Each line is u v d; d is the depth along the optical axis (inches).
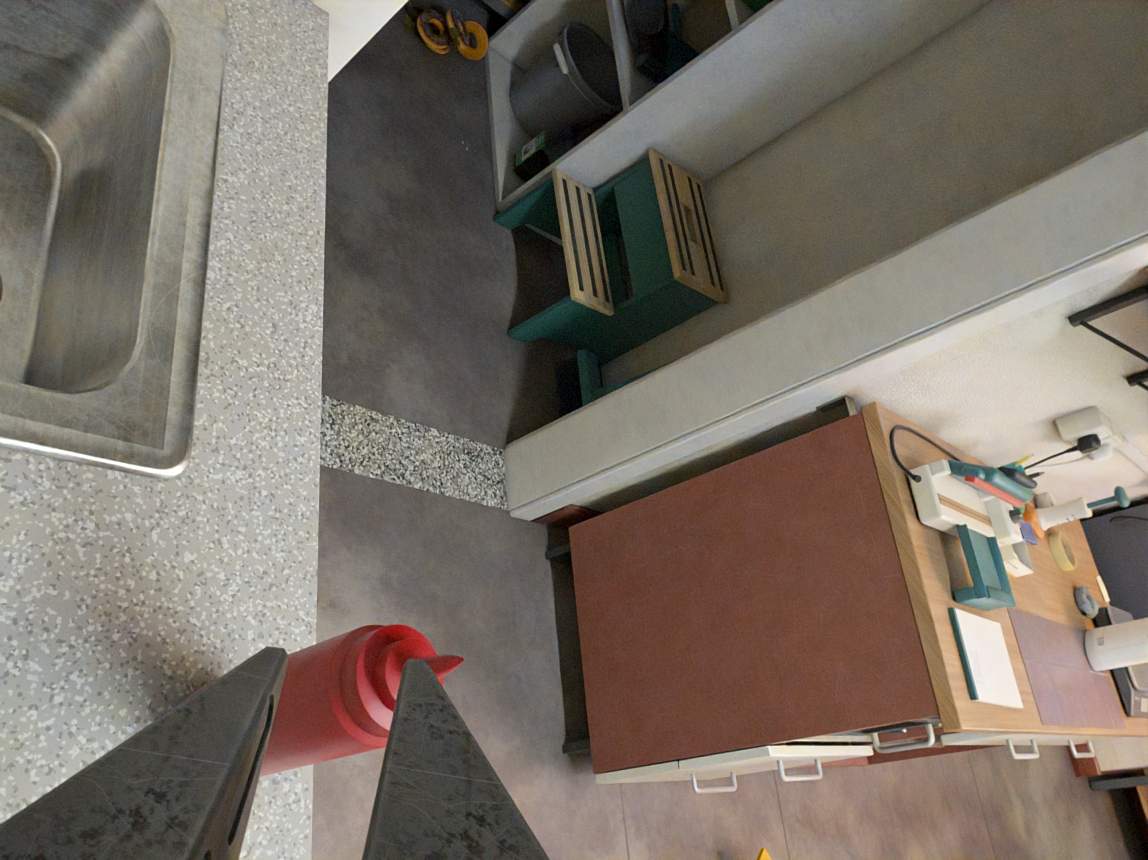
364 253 79.88
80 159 28.66
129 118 26.74
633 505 76.60
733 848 87.58
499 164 99.20
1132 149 52.03
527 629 77.94
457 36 97.22
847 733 66.50
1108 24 70.81
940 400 68.70
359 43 33.06
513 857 4.75
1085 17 72.23
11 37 26.71
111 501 20.11
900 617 58.62
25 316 26.97
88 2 26.10
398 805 5.00
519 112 104.46
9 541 18.32
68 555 19.05
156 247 23.17
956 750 97.85
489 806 5.10
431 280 85.13
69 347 24.74
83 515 19.56
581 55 106.71
